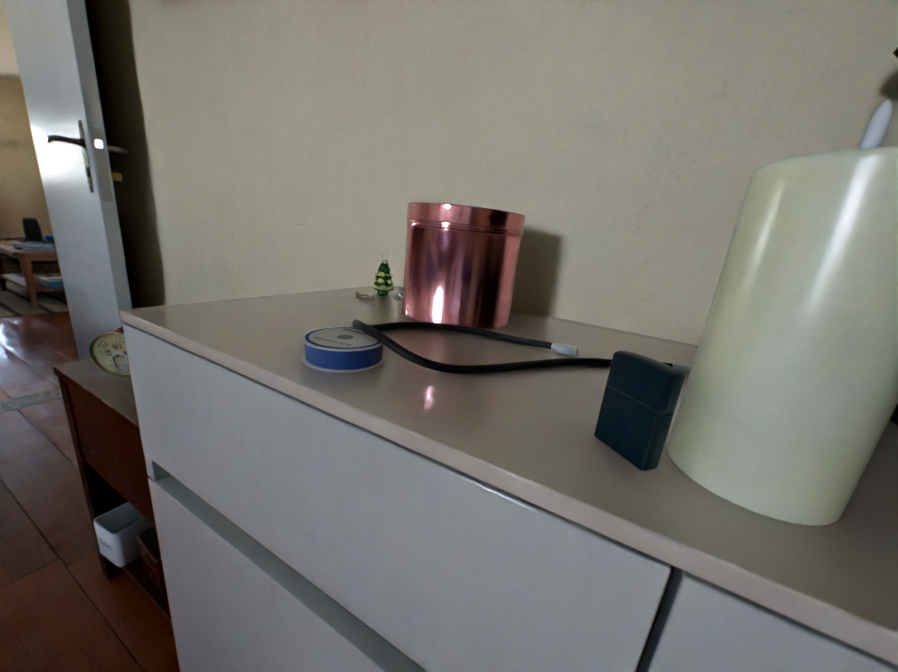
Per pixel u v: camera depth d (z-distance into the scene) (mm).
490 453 190
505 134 562
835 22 375
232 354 285
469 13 552
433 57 594
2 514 972
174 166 1034
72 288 1398
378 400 235
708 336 183
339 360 272
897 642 116
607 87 484
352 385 253
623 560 156
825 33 380
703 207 459
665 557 147
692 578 145
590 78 491
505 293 453
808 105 396
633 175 489
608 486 174
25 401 1500
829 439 148
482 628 206
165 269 1181
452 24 568
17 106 5626
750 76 414
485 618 203
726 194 445
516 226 431
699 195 459
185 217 1059
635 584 156
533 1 506
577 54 493
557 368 335
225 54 837
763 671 137
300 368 272
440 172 629
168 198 1085
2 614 744
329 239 791
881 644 118
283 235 863
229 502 333
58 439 1292
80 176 1076
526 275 590
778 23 395
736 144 432
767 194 155
